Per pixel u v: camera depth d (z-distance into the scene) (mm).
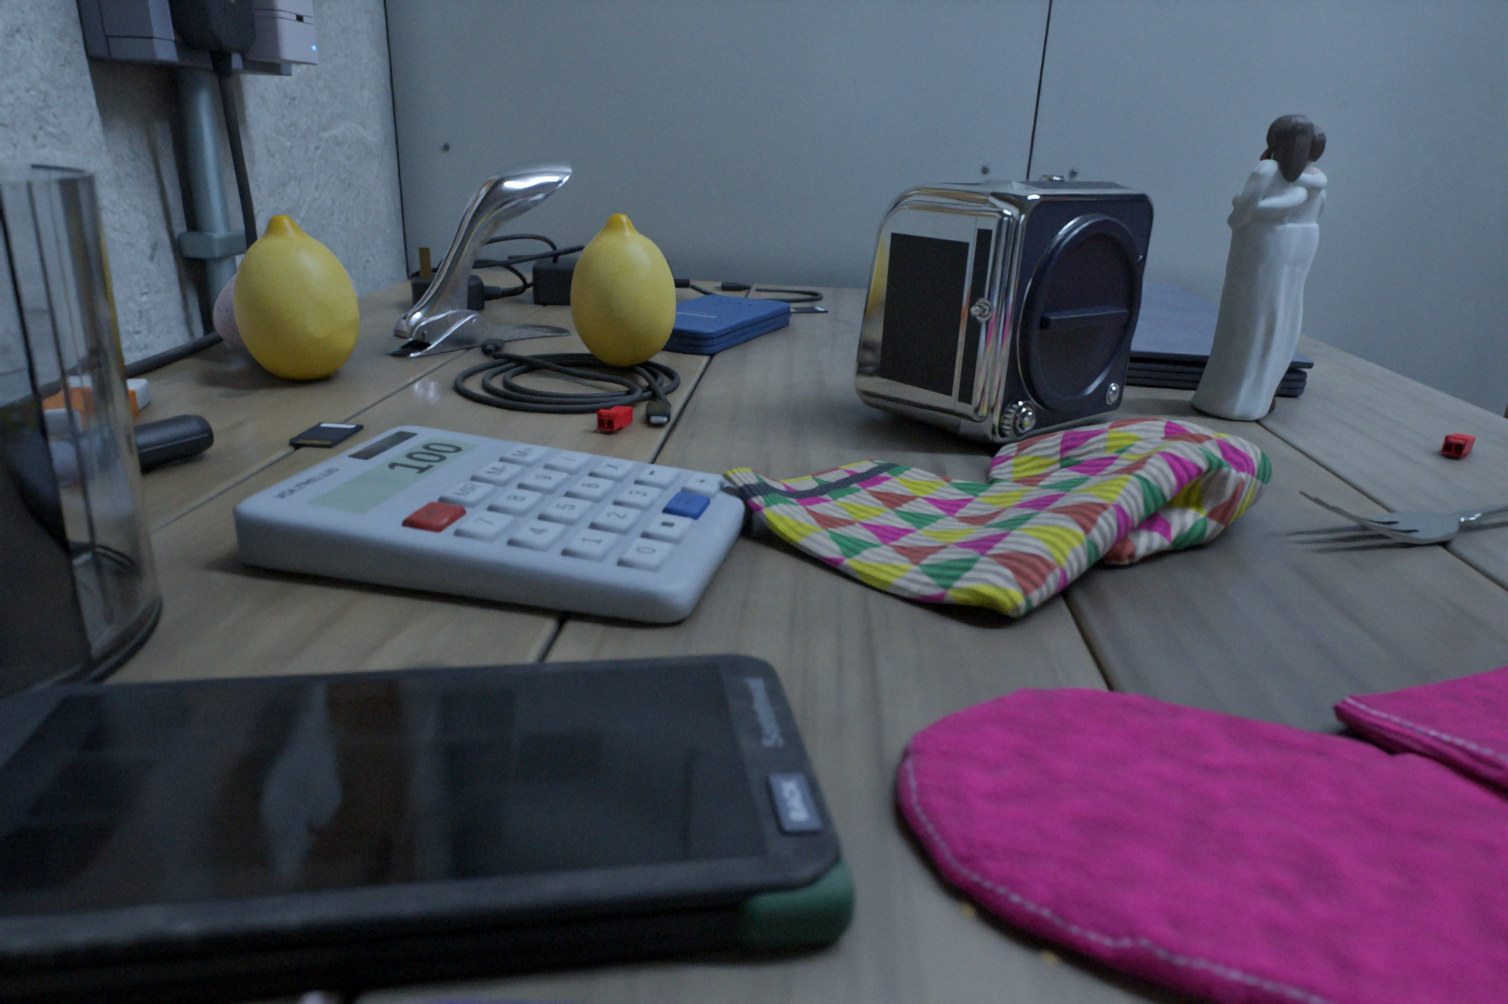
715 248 950
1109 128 884
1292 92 862
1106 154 892
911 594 296
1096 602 302
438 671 221
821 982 162
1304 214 491
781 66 889
